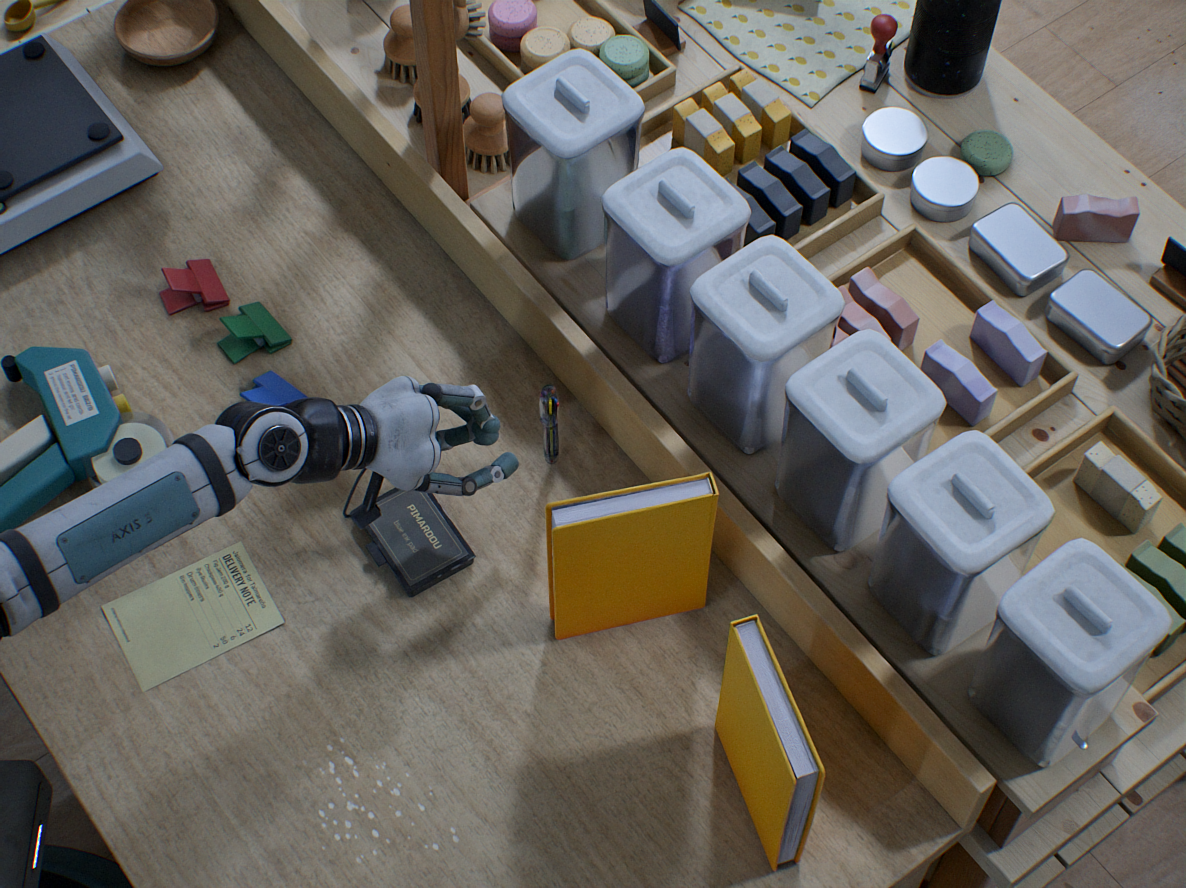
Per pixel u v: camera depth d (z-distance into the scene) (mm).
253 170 2055
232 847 1628
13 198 1946
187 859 1622
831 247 2124
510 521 1809
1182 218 2149
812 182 2101
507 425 1871
